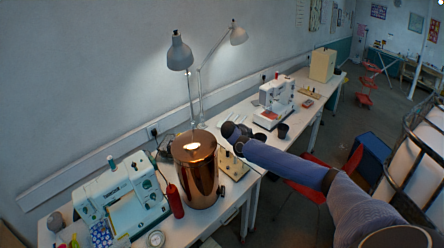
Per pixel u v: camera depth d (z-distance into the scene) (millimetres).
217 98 1481
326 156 2118
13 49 419
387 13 4671
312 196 1152
